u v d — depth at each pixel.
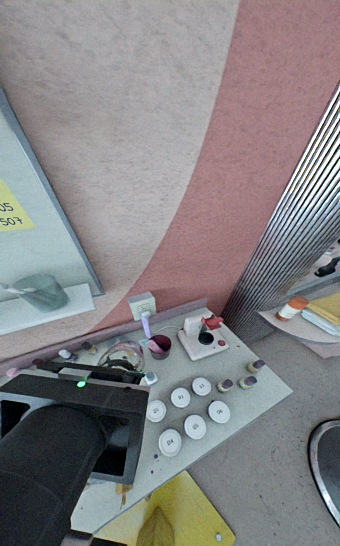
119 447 0.123
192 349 0.512
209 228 0.420
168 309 0.621
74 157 0.223
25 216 0.237
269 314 0.741
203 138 0.269
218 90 0.233
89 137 0.215
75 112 0.195
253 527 0.694
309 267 0.551
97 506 0.302
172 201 0.326
